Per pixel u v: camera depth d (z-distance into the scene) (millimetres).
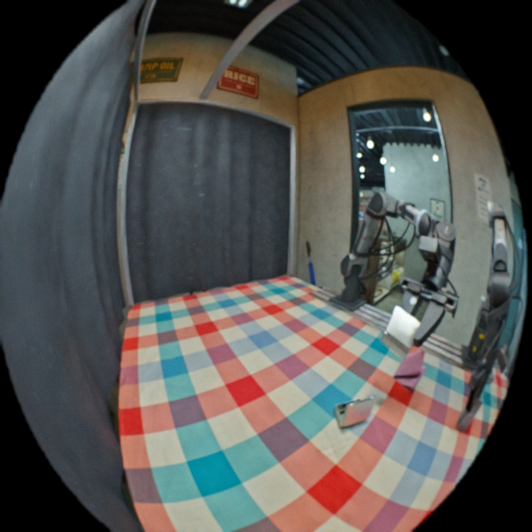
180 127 632
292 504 126
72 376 103
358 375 368
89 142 174
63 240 152
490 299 85
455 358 256
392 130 2220
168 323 571
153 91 875
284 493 146
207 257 844
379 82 787
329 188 1582
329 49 1044
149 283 704
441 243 221
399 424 204
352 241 1454
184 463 177
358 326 577
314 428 257
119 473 96
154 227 671
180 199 725
